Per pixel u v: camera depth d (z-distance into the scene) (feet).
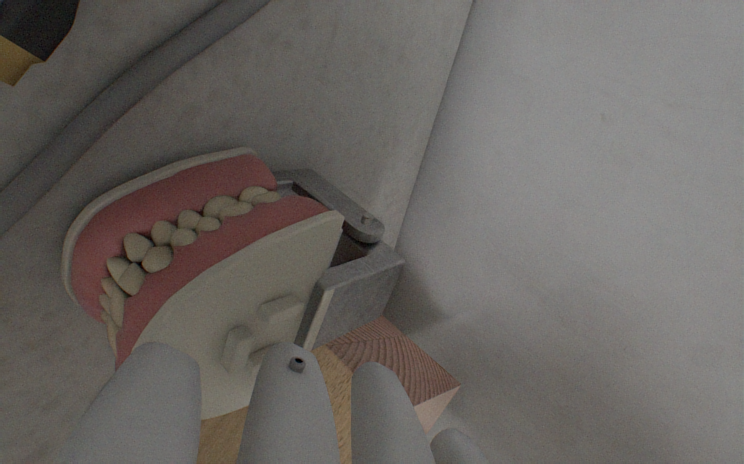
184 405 0.188
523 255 0.821
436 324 1.008
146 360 0.199
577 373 0.816
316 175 0.636
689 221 0.637
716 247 0.625
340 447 0.637
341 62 0.589
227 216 0.418
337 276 0.489
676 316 0.682
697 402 0.697
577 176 0.720
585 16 0.650
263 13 0.475
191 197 0.448
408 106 0.745
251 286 0.400
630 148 0.660
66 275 0.441
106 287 0.415
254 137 0.552
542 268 0.803
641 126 0.643
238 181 0.479
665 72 0.607
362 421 0.272
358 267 0.516
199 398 0.203
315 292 0.474
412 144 0.814
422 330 1.042
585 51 0.663
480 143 0.814
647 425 0.758
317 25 0.532
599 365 0.784
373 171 0.772
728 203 0.602
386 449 0.248
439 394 0.745
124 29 0.391
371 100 0.671
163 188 0.447
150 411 0.175
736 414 0.666
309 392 0.240
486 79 0.774
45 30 0.326
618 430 0.795
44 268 0.452
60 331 0.503
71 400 0.566
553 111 0.716
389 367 0.727
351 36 0.578
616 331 0.748
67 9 0.329
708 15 0.563
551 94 0.711
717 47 0.565
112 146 0.436
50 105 0.381
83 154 0.401
